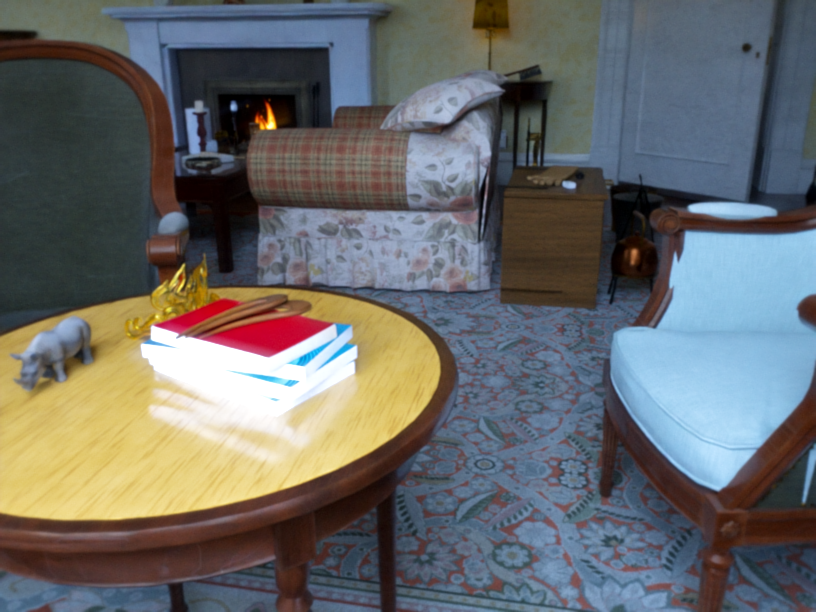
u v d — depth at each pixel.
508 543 1.494
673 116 4.890
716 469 1.072
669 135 4.943
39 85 1.578
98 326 1.005
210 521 0.597
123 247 1.642
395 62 5.413
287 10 5.102
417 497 1.649
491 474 1.737
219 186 3.203
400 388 0.818
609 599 1.340
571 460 1.795
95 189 1.619
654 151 5.063
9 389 0.824
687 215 1.454
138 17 5.369
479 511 1.598
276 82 5.571
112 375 0.856
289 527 0.667
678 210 1.460
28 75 1.573
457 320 2.733
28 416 0.764
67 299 1.666
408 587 1.372
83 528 0.588
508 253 2.840
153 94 1.580
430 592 1.359
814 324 0.934
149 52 5.536
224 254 3.300
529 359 2.384
